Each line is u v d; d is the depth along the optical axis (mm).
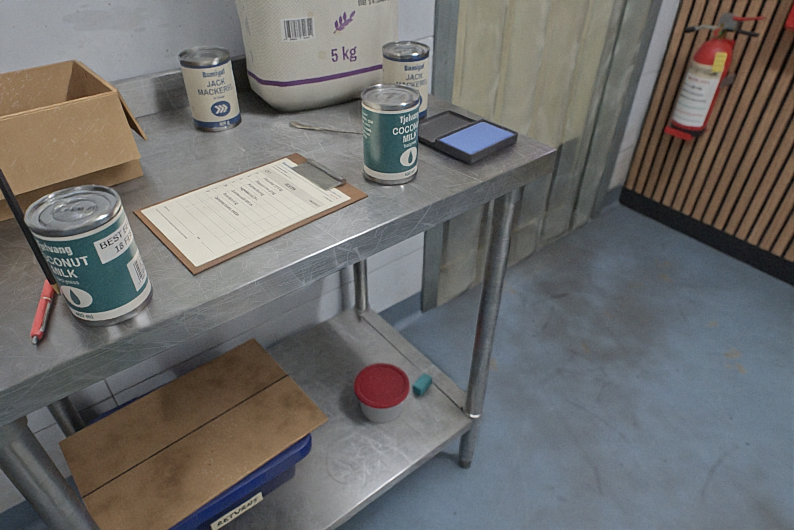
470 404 1166
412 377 1272
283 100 870
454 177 728
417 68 812
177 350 1215
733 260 1996
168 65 903
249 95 964
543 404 1480
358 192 690
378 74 925
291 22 799
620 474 1316
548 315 1760
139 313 515
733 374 1566
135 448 955
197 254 583
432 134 829
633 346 1652
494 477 1309
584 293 1847
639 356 1620
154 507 871
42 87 739
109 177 698
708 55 1696
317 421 1001
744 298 1829
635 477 1309
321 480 1066
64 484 580
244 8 807
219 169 744
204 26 908
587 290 1860
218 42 935
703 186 2006
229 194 683
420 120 857
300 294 1374
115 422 998
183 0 868
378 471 1081
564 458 1350
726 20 1651
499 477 1309
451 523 1219
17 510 1157
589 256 2014
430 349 1640
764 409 1469
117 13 820
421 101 851
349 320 1424
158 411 1018
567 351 1635
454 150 767
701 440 1391
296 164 750
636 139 2146
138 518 856
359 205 671
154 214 646
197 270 563
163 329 515
